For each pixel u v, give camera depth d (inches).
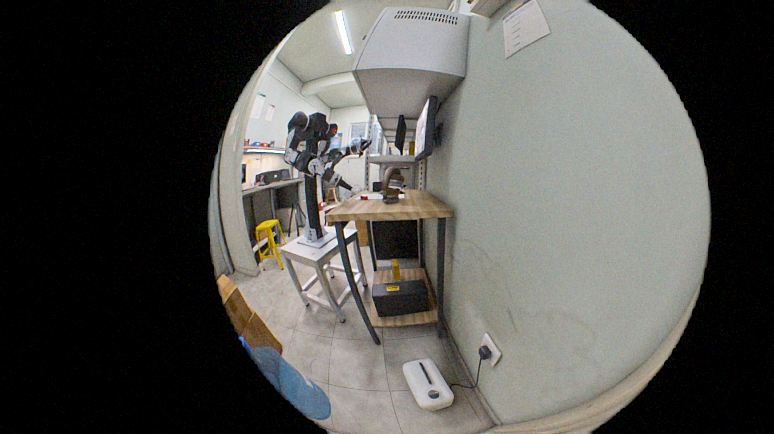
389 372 18.40
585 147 5.57
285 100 38.80
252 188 24.41
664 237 2.14
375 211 18.20
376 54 11.63
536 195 9.15
